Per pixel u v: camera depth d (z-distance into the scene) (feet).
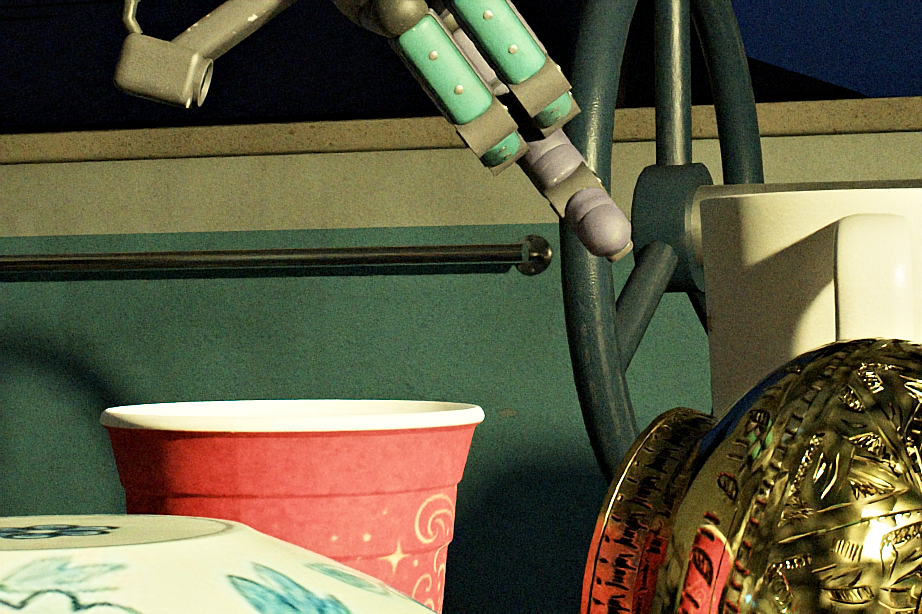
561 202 1.752
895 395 1.574
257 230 9.802
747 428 1.577
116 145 9.956
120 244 10.000
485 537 9.310
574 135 3.447
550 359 9.318
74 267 9.689
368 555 1.462
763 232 2.257
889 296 2.072
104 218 10.041
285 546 1.030
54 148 10.050
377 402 1.678
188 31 1.703
